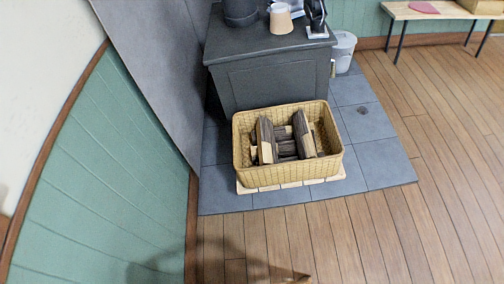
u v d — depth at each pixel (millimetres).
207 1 1540
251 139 1228
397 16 1452
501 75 1587
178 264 946
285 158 1046
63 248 413
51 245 384
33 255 335
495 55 1752
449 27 1790
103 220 567
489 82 1558
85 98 570
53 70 461
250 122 1183
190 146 1294
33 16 395
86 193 525
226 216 1251
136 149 805
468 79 1607
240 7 1013
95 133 598
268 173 976
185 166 1257
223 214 1263
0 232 275
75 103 530
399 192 1184
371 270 978
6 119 331
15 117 352
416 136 1375
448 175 1183
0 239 271
